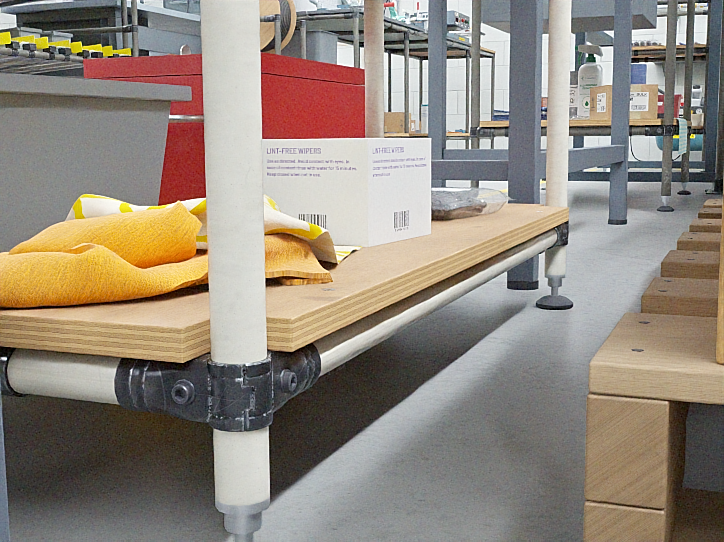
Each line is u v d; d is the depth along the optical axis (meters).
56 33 4.545
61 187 0.789
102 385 0.503
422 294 0.723
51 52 4.031
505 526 0.565
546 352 1.016
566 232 1.243
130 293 0.537
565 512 0.586
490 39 8.252
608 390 0.455
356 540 0.548
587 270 1.623
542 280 1.516
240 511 0.482
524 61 1.380
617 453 0.457
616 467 0.458
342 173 0.811
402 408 0.812
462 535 0.553
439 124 2.575
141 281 0.536
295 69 1.084
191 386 0.481
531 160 1.395
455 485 0.632
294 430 0.753
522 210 1.185
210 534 0.557
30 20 4.965
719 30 3.697
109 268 0.526
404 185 0.856
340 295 0.565
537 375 0.919
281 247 0.622
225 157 0.459
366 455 0.693
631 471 0.455
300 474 0.655
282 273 0.596
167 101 0.898
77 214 0.656
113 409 0.815
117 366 0.499
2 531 0.412
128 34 4.884
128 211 0.640
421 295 0.720
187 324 0.481
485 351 1.023
